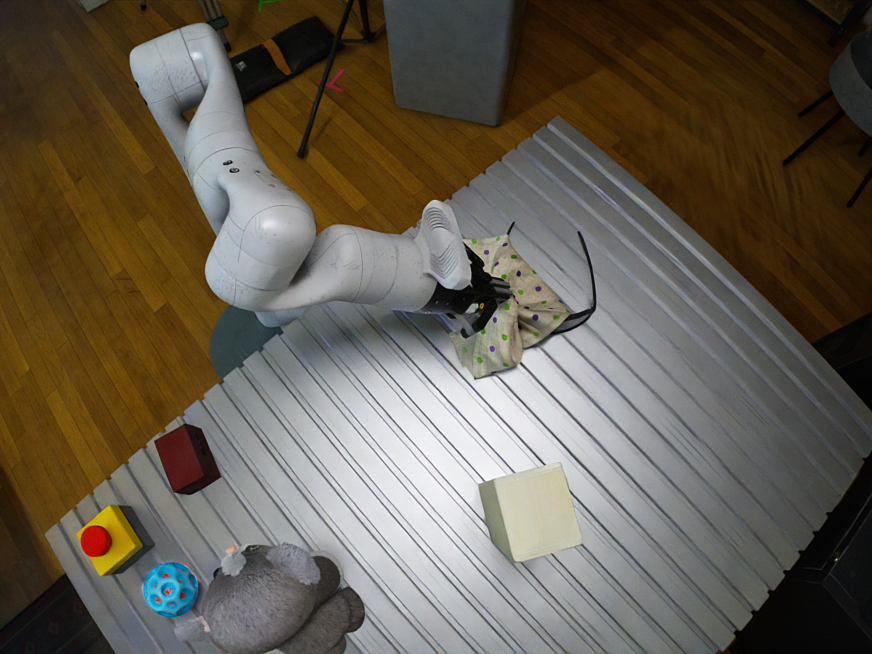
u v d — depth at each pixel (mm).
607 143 1691
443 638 601
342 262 443
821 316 1477
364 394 716
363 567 639
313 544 653
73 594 1253
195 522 662
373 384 708
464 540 640
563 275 766
